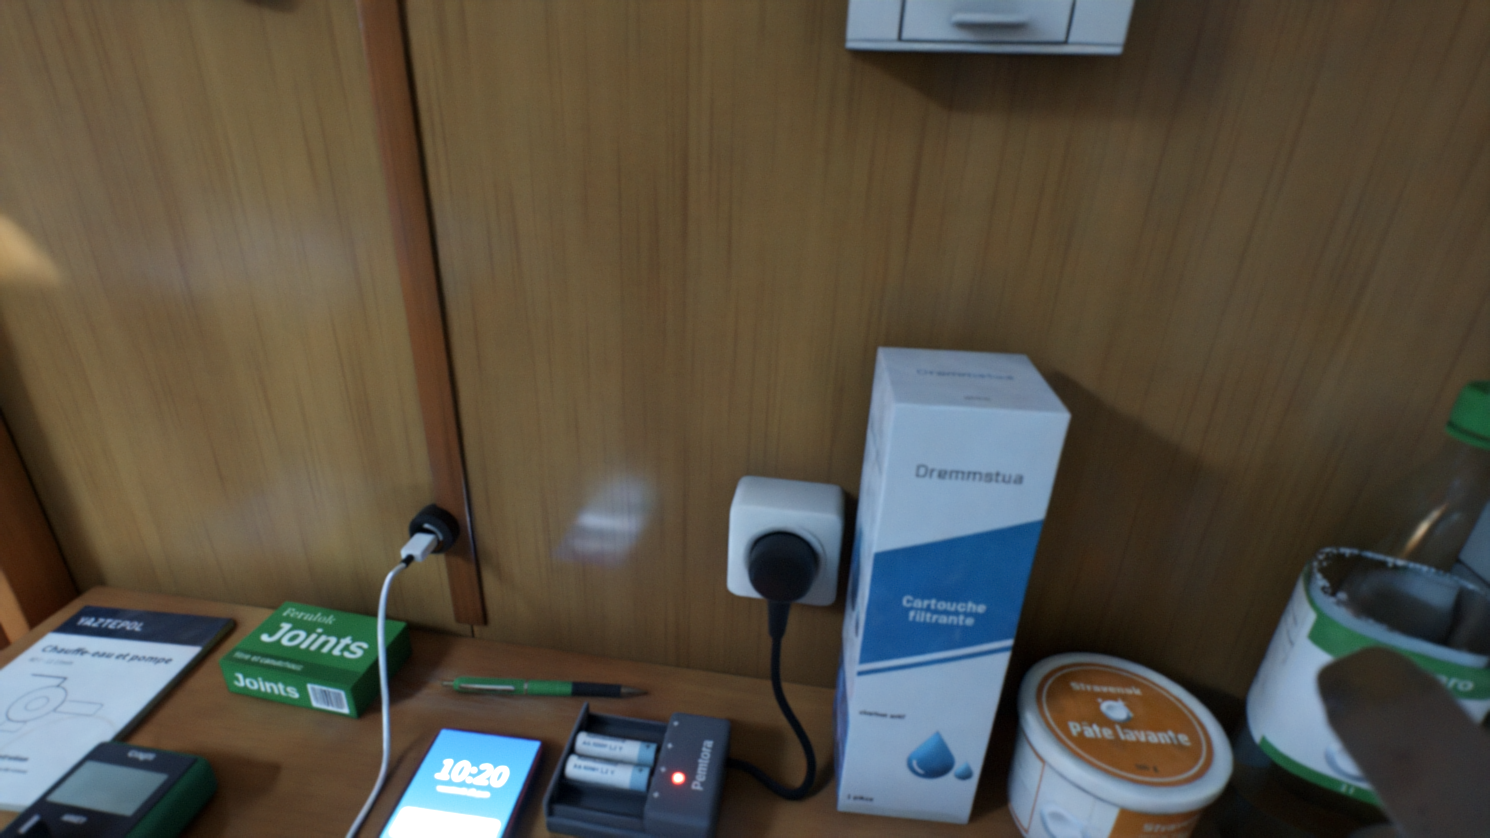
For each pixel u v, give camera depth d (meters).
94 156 0.462
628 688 0.526
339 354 0.492
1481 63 0.328
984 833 0.442
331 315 0.481
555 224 0.430
